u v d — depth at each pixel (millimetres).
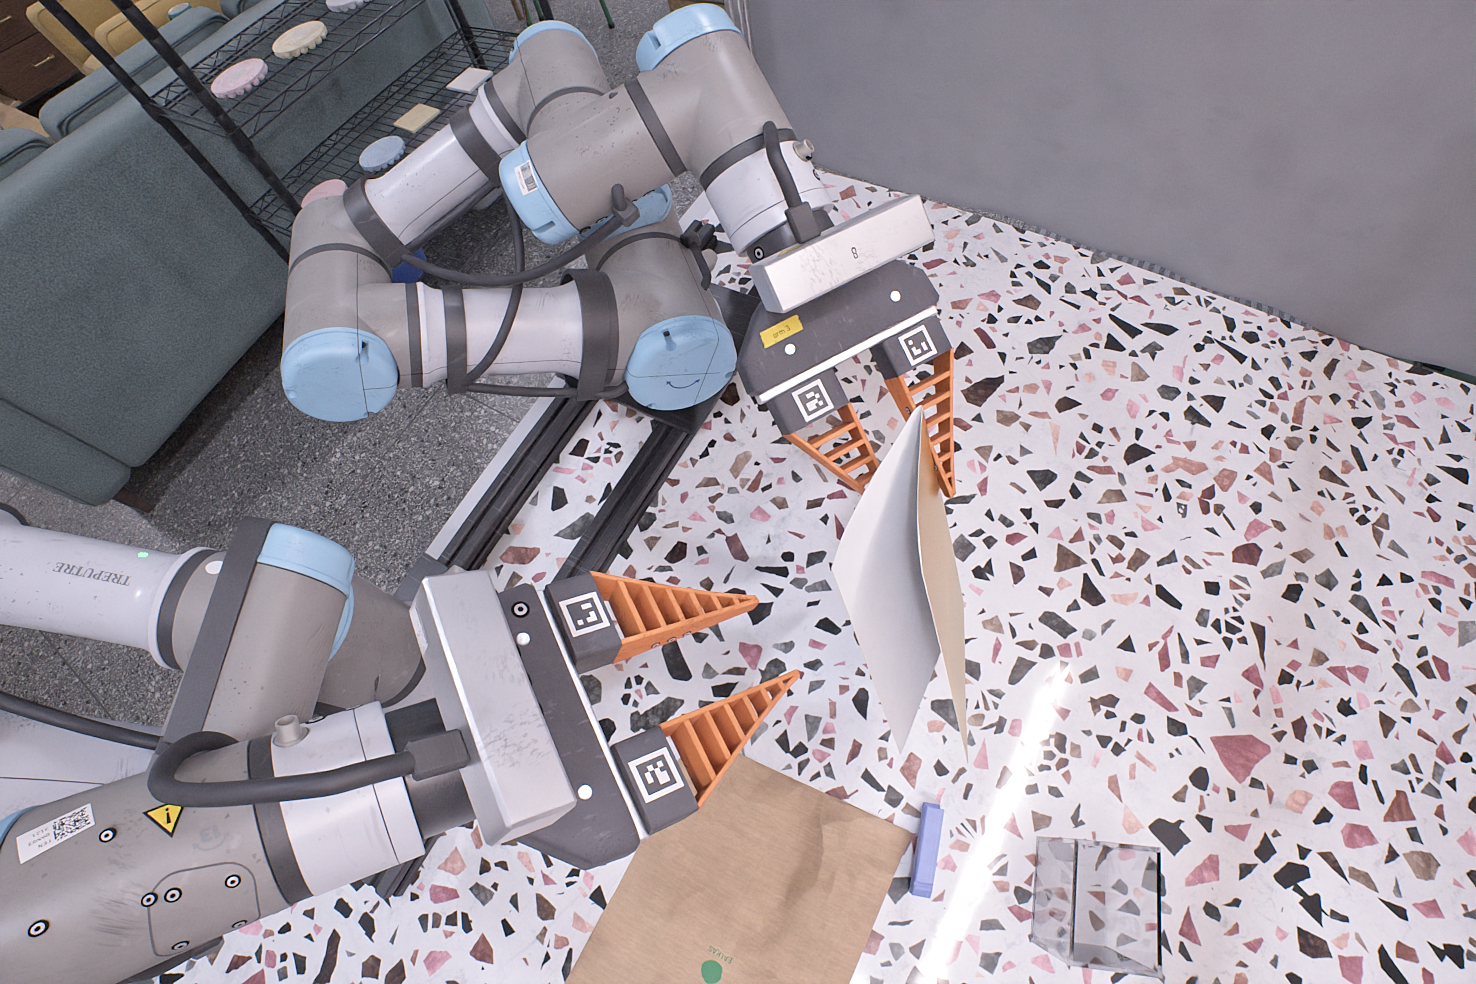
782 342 381
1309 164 570
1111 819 508
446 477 1697
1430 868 457
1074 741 541
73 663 1572
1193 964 451
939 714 568
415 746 198
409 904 537
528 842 255
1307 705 523
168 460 1862
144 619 283
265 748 221
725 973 487
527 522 704
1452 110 485
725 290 771
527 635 290
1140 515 626
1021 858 505
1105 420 678
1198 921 463
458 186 460
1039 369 716
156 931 183
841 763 559
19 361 1347
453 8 1832
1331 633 548
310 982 513
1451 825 467
